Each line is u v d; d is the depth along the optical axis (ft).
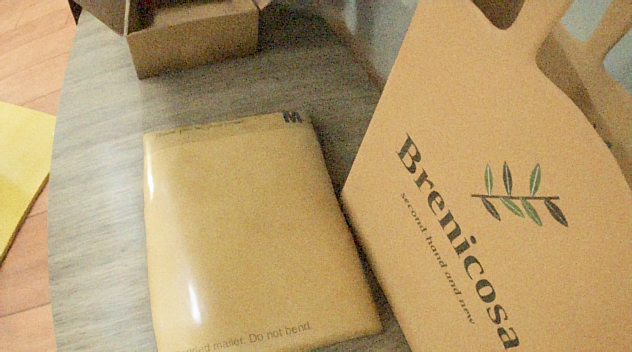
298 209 1.050
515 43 0.381
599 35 0.444
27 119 1.917
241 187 1.049
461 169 0.591
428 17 0.516
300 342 0.893
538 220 0.448
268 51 1.630
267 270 0.942
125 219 1.086
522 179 0.459
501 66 0.422
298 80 1.542
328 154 1.345
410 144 0.720
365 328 0.954
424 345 0.923
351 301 0.956
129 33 1.238
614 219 0.315
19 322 1.325
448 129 0.589
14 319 1.324
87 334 0.877
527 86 0.392
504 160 0.484
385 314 1.065
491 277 0.588
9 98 2.044
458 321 0.729
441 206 0.683
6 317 1.314
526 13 0.341
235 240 0.962
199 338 0.839
